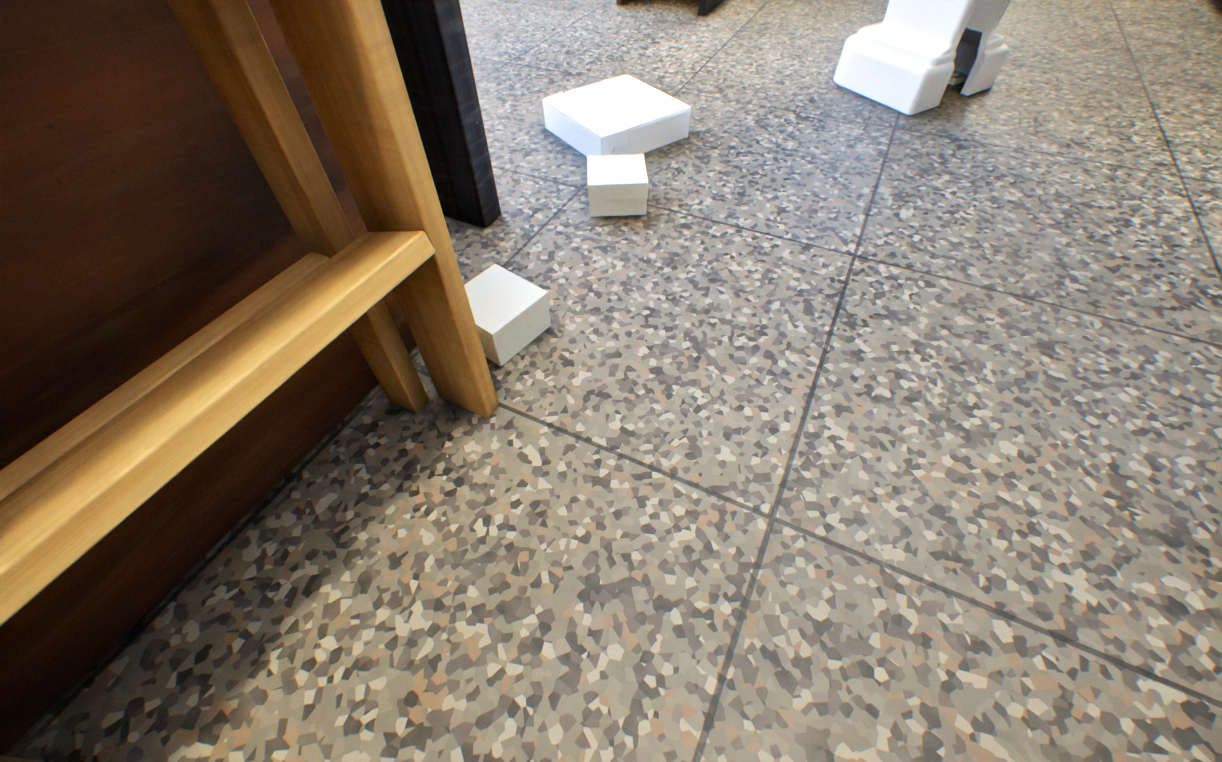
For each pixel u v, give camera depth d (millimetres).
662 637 379
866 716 345
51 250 279
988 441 482
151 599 395
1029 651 368
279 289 355
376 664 372
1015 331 574
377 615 394
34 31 248
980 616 384
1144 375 529
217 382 268
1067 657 365
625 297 626
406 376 484
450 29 556
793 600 394
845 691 355
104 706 359
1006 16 1277
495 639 381
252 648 381
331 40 272
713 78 1064
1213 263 642
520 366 557
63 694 360
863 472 464
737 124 924
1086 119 905
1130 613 383
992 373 535
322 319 297
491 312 539
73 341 301
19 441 294
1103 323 579
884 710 347
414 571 415
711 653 372
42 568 212
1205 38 1147
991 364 543
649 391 530
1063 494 446
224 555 428
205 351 302
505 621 389
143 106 294
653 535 430
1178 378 525
